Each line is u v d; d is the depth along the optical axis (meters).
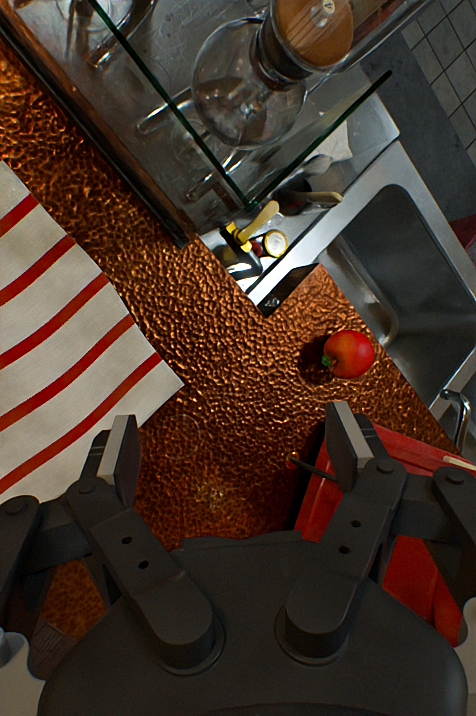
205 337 0.563
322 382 0.633
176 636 0.092
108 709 0.089
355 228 1.131
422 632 0.100
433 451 0.667
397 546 0.497
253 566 0.116
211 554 0.120
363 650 0.097
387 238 1.082
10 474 0.485
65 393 0.502
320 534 0.597
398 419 0.690
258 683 0.092
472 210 2.140
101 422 0.518
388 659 0.095
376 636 0.099
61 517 0.139
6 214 0.469
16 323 0.479
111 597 0.127
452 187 2.084
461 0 2.044
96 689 0.092
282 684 0.091
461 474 0.139
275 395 0.605
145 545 0.115
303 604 0.097
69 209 0.494
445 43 2.021
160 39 0.534
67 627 0.517
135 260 0.524
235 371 0.581
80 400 0.508
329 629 0.092
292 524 0.627
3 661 0.103
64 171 0.490
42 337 0.490
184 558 0.119
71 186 0.493
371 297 1.248
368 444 0.164
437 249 1.003
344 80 0.889
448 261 1.007
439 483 0.138
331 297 0.631
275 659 0.096
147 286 0.531
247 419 0.591
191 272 0.551
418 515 0.141
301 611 0.095
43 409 0.494
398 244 1.072
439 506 0.138
